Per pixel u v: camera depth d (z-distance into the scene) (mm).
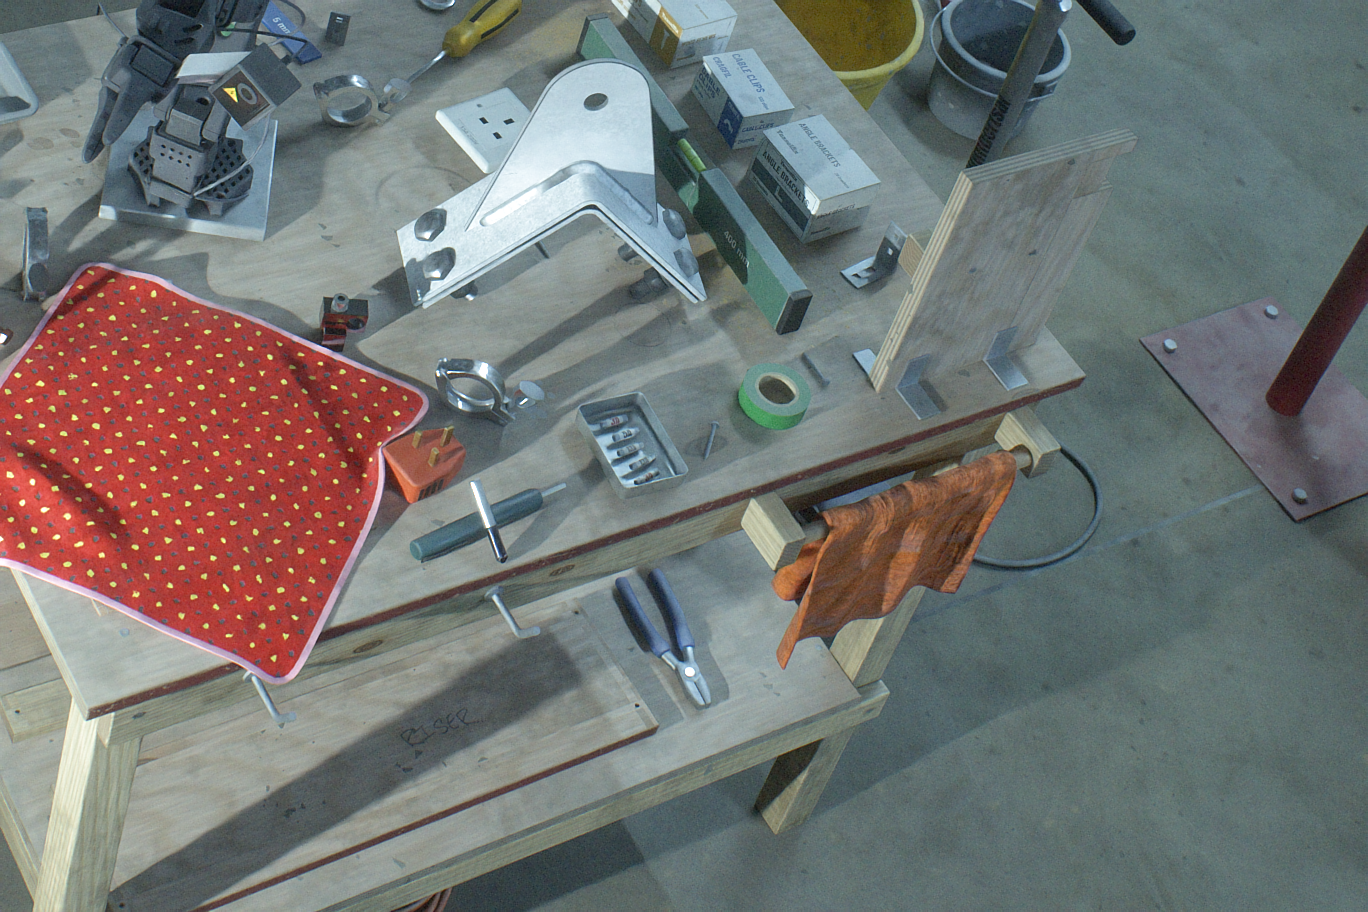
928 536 2457
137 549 2111
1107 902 3039
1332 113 4263
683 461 2296
